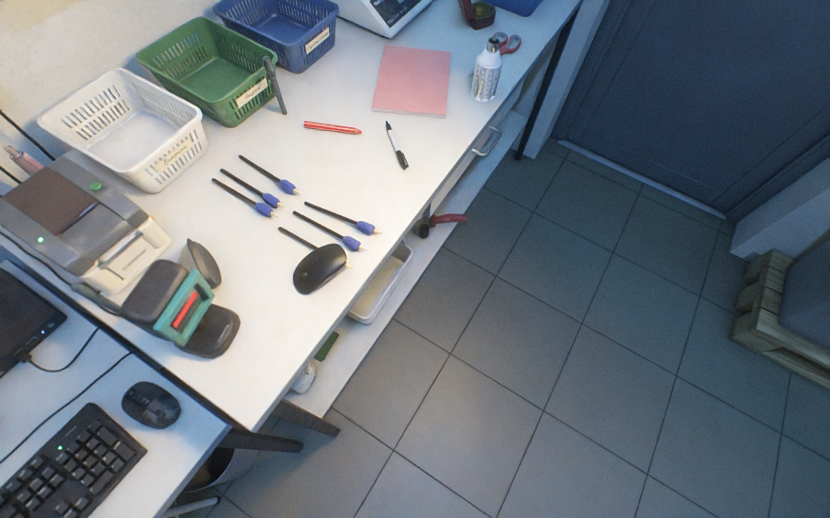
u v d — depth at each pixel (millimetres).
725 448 1401
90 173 609
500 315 1585
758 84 1420
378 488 1285
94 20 749
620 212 1856
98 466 609
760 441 1418
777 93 1411
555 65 1491
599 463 1356
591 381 1484
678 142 1737
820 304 1309
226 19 873
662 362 1533
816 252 1464
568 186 1911
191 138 816
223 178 779
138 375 695
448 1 1098
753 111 1493
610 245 1768
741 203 1778
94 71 790
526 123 1756
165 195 753
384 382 1440
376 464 1317
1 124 707
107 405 671
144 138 809
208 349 605
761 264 1650
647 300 1652
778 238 1611
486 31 1045
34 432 646
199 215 737
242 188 770
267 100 873
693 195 1893
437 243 1445
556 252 1736
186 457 642
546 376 1483
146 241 663
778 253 1624
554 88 1629
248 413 585
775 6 1242
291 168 799
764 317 1486
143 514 603
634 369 1514
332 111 879
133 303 460
